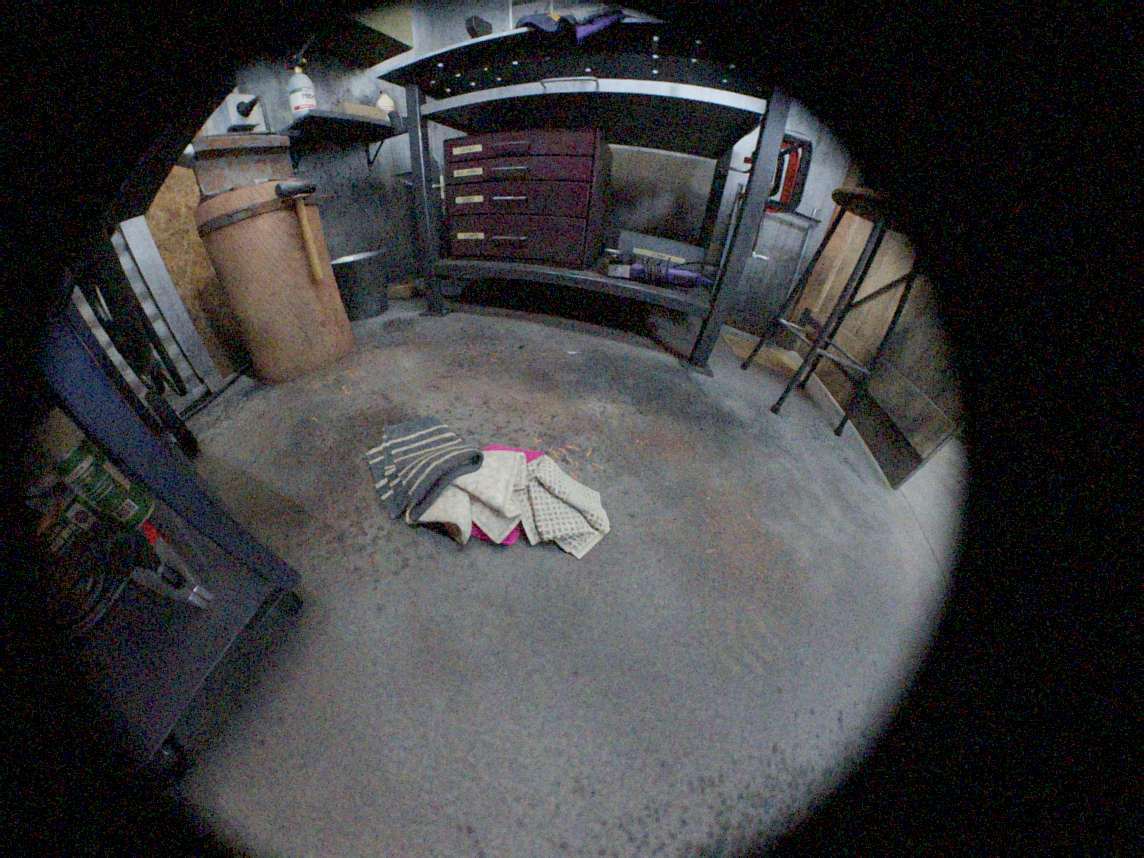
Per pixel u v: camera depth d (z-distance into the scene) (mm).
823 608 286
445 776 210
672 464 512
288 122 559
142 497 262
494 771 215
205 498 152
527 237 808
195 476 324
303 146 626
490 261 938
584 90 388
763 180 365
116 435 89
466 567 385
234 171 402
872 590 281
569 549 392
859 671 205
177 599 193
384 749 225
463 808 186
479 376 730
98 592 162
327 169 808
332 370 796
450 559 393
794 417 642
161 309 508
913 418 360
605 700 262
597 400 655
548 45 328
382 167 1021
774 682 237
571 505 420
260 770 183
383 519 438
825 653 241
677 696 253
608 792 191
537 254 846
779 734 191
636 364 794
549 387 691
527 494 417
